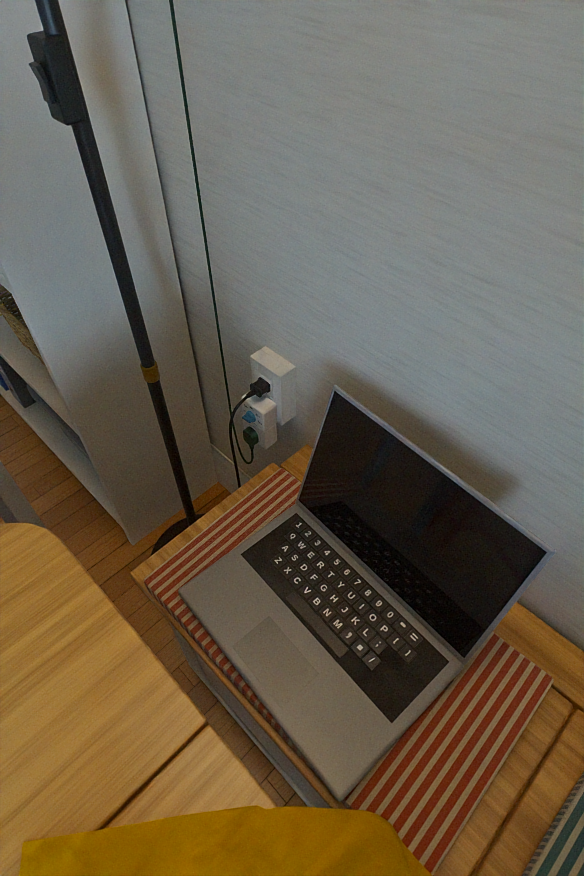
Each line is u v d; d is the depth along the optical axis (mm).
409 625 719
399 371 718
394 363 716
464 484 610
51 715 424
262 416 924
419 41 466
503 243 512
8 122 671
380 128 539
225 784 393
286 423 1031
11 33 625
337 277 704
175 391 1163
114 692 434
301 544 798
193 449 1326
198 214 857
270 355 913
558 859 571
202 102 707
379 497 710
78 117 560
